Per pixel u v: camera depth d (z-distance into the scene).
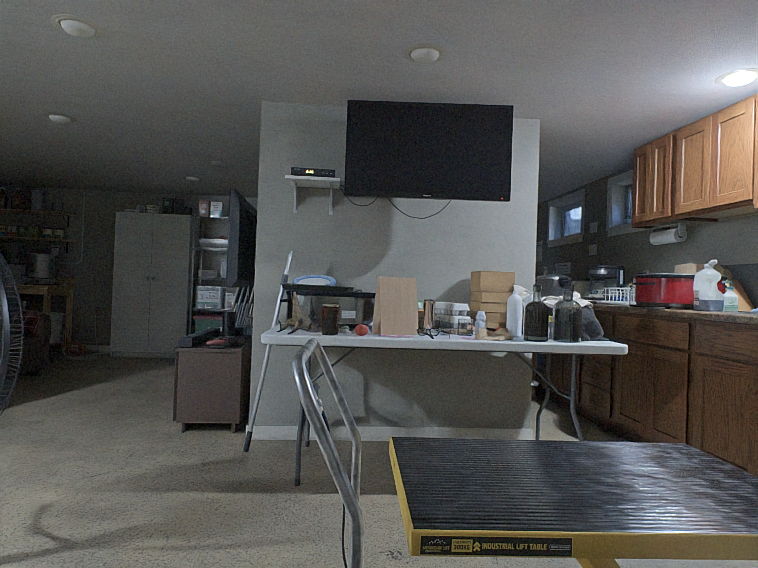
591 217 5.153
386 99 3.114
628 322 3.350
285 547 1.895
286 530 2.026
